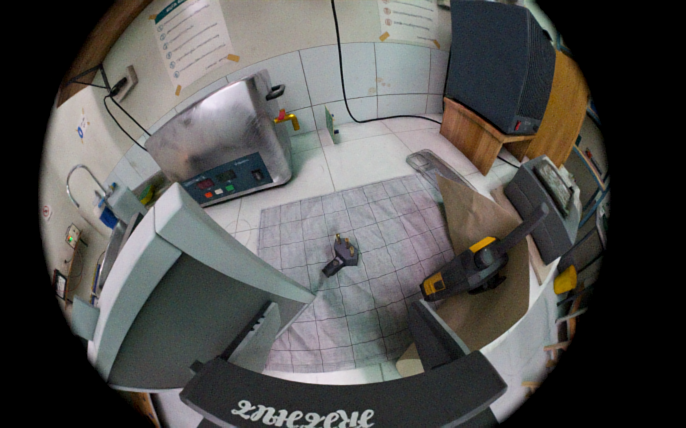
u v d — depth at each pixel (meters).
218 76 0.294
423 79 0.373
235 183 0.290
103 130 0.185
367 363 0.120
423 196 0.256
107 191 0.295
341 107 0.434
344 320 0.162
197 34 0.183
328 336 0.151
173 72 0.229
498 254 0.075
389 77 0.372
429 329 0.054
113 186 0.337
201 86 0.296
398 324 0.145
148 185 0.441
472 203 0.127
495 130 0.186
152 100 0.252
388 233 0.227
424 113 0.469
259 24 0.222
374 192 0.281
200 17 0.148
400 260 0.198
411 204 0.251
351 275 0.199
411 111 0.462
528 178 0.133
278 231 0.263
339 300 0.180
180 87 0.270
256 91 0.188
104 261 0.249
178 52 0.194
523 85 0.081
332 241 0.236
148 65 0.168
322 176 0.331
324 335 0.153
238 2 0.157
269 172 0.288
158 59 0.175
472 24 0.099
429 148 0.338
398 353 0.120
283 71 0.331
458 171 0.278
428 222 0.223
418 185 0.273
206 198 0.302
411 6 0.192
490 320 0.052
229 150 0.237
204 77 0.281
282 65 0.318
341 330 0.154
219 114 0.189
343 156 0.362
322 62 0.329
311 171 0.347
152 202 0.410
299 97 0.393
